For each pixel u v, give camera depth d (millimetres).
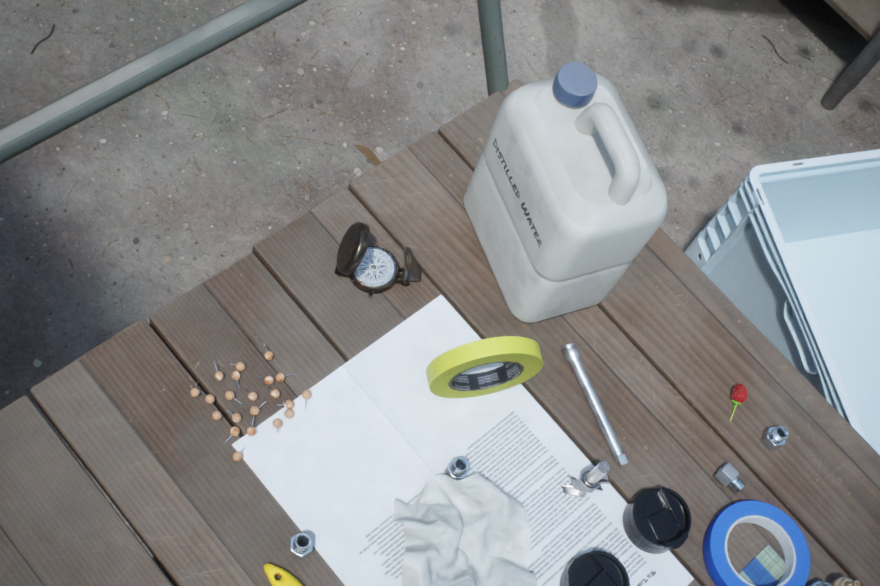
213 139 2202
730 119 2473
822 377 1804
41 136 1048
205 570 1129
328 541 1164
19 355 1947
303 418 1215
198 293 1254
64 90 2185
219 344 1233
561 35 2483
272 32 2337
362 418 1228
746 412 1323
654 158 2388
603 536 1223
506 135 1189
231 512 1158
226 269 1273
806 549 1238
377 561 1165
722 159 2422
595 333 1330
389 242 1328
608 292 1309
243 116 2237
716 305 1379
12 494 1126
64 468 1146
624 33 2520
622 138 1098
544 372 1295
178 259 2080
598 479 1193
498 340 1160
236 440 1192
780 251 1859
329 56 2339
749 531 1260
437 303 1305
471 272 1333
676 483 1268
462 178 1386
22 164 2101
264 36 2329
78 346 1973
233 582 1129
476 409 1258
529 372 1226
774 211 2063
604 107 1113
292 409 1217
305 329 1260
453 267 1331
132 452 1165
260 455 1189
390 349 1269
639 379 1315
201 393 1206
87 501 1136
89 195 2100
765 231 1894
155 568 1121
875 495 1309
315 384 1235
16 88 2167
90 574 1107
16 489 1128
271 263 1287
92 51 2235
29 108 2154
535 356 1183
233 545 1145
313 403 1225
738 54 2558
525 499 1224
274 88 2280
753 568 1240
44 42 2222
